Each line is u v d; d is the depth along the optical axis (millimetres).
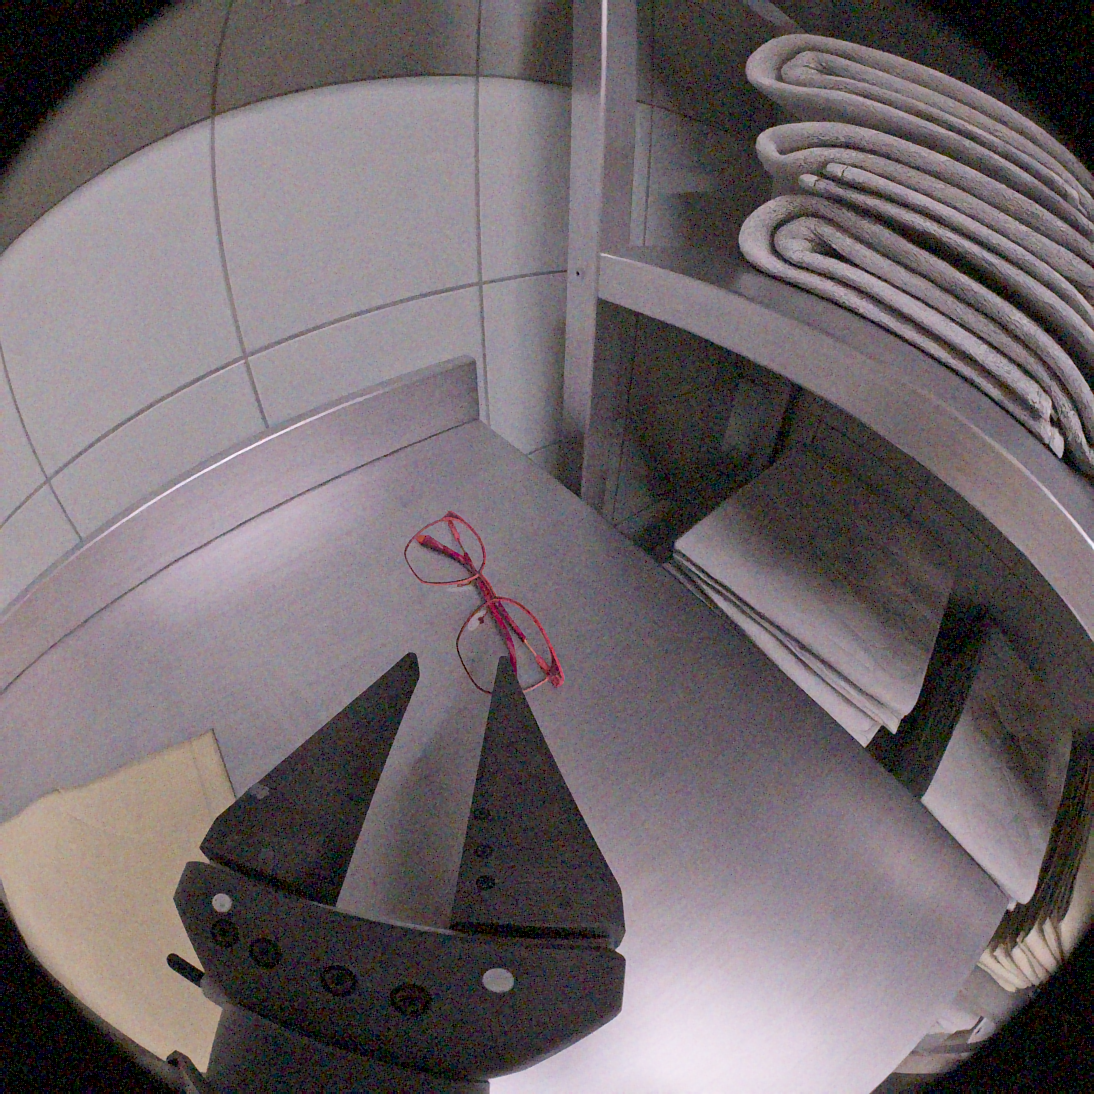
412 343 336
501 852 90
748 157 385
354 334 299
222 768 173
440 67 175
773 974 109
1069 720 269
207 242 178
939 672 477
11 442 121
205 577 265
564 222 339
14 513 143
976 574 440
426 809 176
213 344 228
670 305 240
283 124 150
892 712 296
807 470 508
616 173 221
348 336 297
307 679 219
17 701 144
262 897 60
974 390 163
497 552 288
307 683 217
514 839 95
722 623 250
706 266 256
